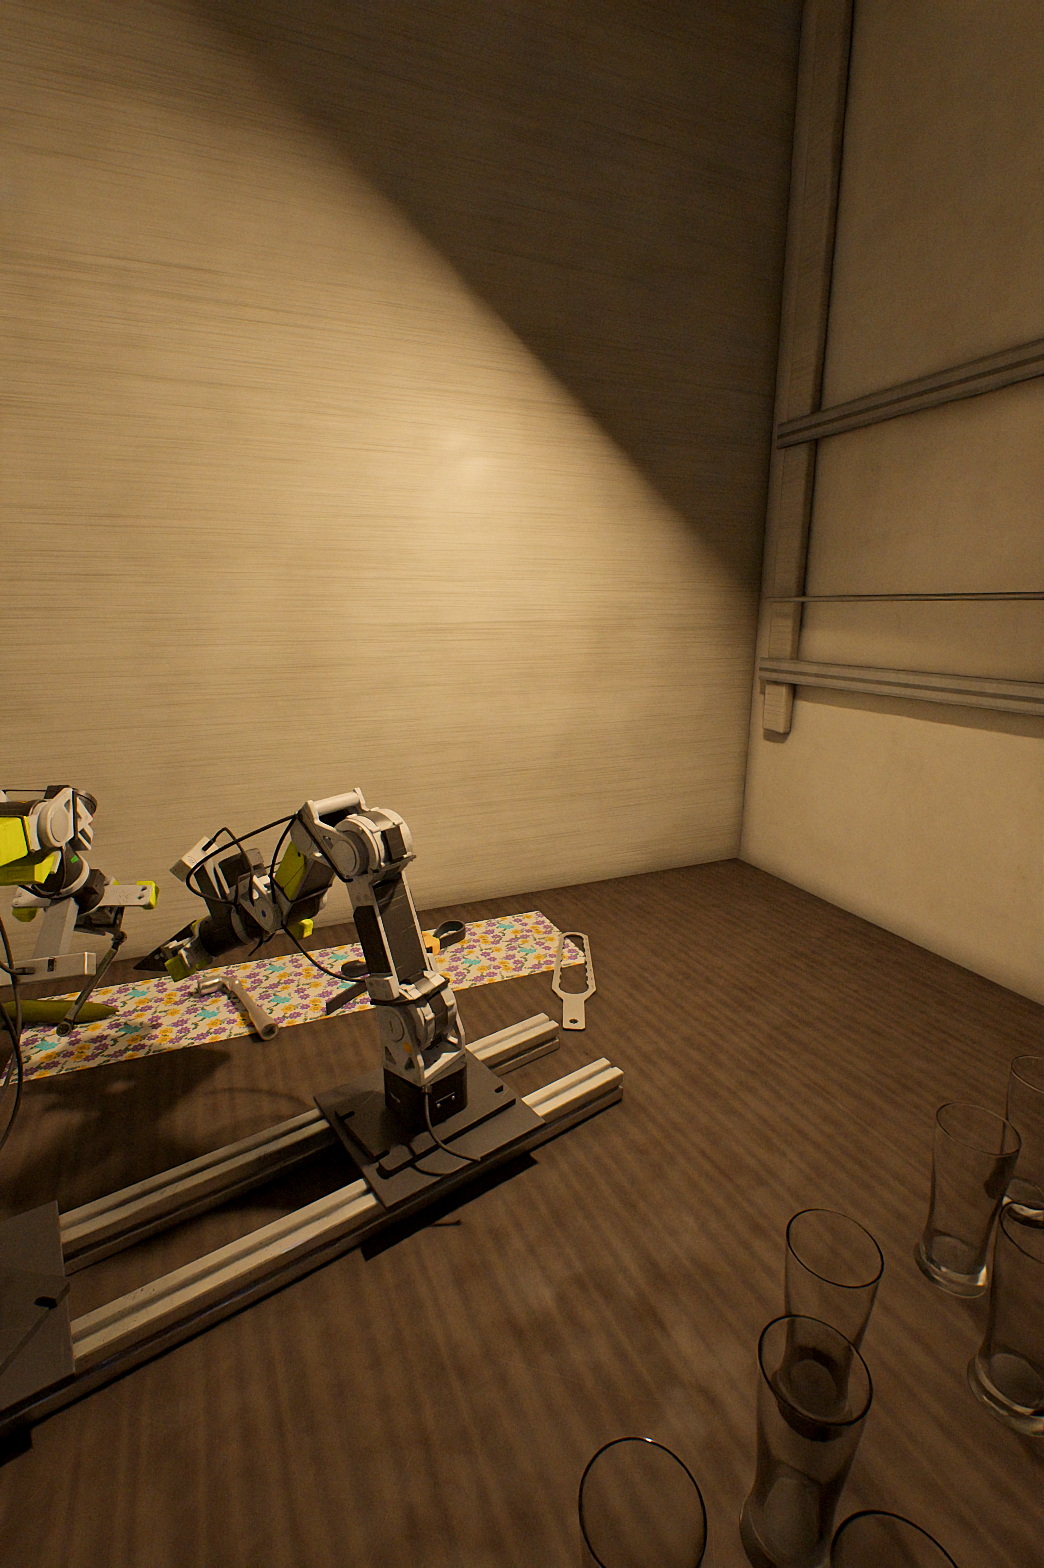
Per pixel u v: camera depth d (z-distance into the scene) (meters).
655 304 1.391
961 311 1.148
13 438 1.049
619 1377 0.578
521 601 1.422
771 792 1.677
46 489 1.079
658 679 1.591
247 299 1.125
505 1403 0.559
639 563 1.507
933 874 1.297
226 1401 0.559
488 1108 0.818
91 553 1.121
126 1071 0.966
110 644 1.160
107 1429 0.538
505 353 1.300
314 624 1.278
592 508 1.437
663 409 1.448
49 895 0.788
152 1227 0.706
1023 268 1.054
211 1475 0.510
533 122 1.229
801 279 1.409
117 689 1.178
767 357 1.515
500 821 1.516
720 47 1.325
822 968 1.245
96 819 1.210
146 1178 0.783
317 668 1.297
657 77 1.293
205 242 1.086
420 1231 0.717
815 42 1.321
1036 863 1.123
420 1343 0.606
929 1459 0.518
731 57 1.338
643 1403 0.559
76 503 1.098
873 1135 0.847
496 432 1.327
